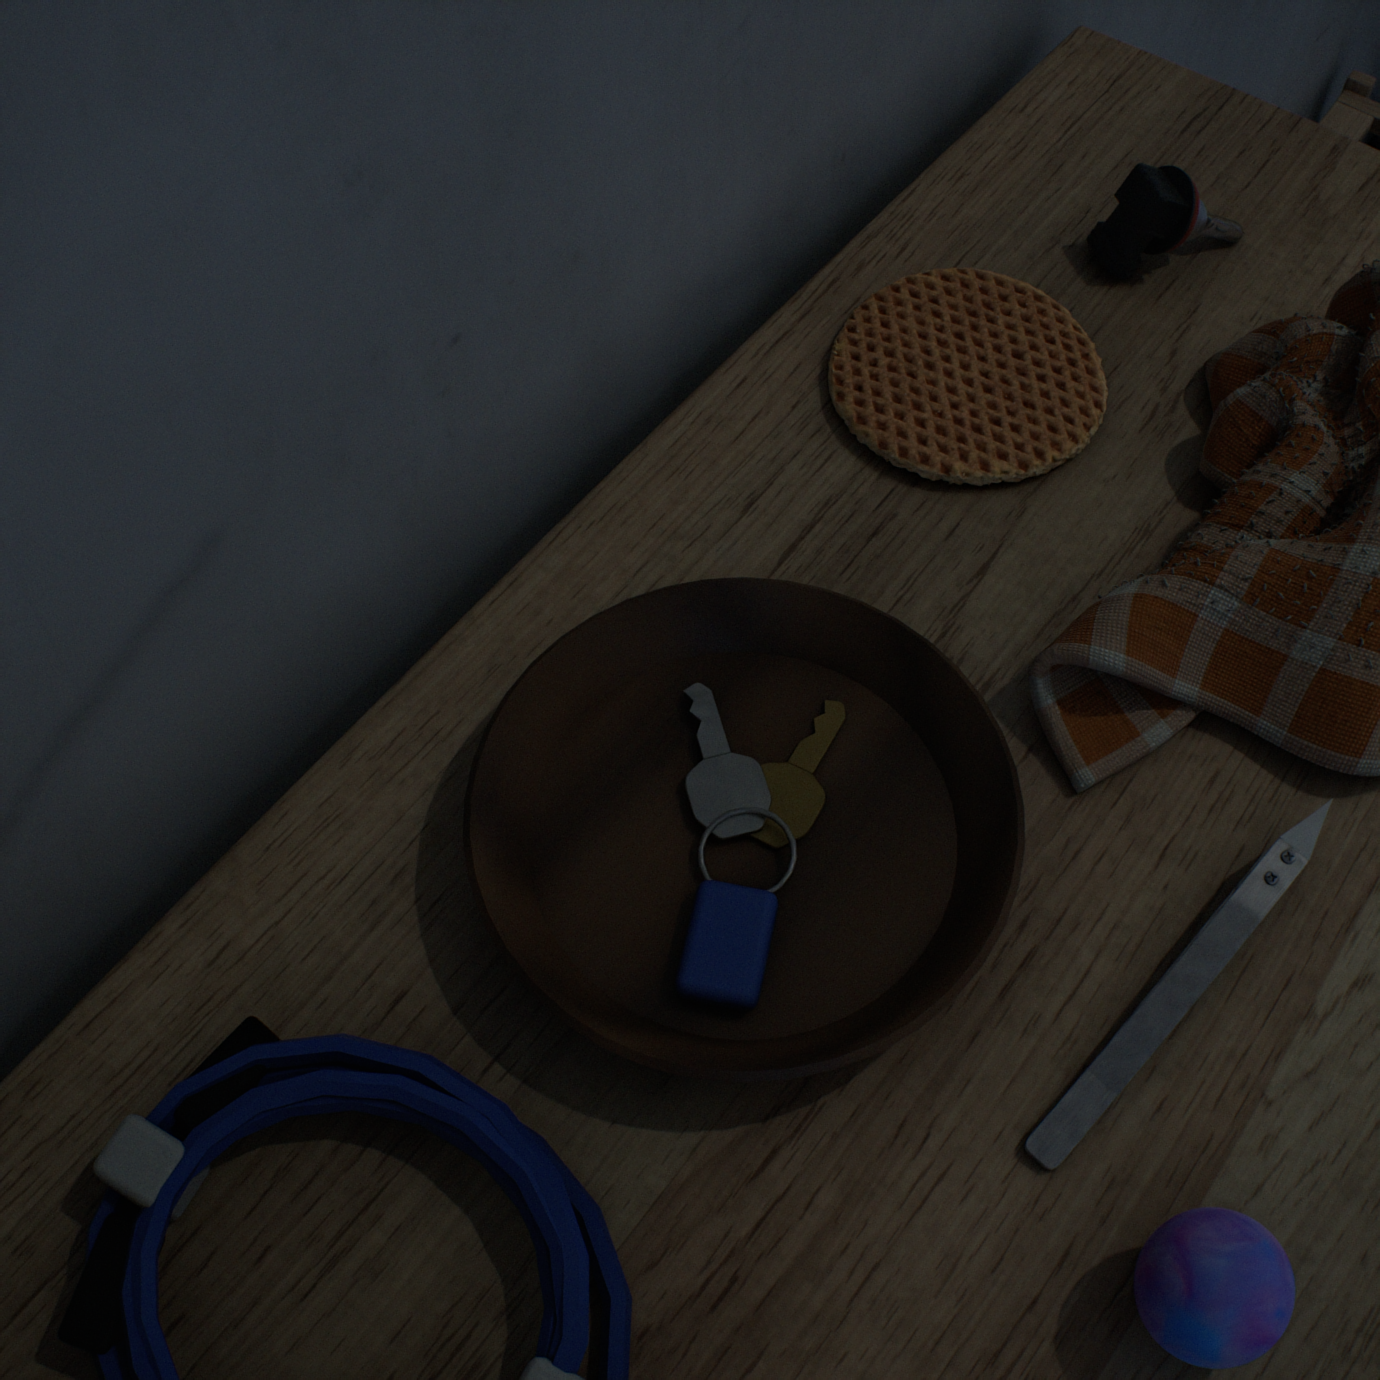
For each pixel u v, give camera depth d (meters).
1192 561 0.385
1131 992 0.351
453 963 0.360
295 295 0.310
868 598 0.418
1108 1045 0.337
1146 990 0.351
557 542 0.432
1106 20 0.648
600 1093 0.341
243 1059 0.329
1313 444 0.407
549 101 0.346
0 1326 0.311
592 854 0.369
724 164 0.433
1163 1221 0.320
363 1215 0.326
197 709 0.361
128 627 0.322
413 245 0.334
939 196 0.515
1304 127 0.537
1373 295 0.426
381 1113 0.325
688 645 0.399
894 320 0.467
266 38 0.263
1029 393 0.449
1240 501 0.407
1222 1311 0.277
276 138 0.279
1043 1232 0.320
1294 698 0.376
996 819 0.357
